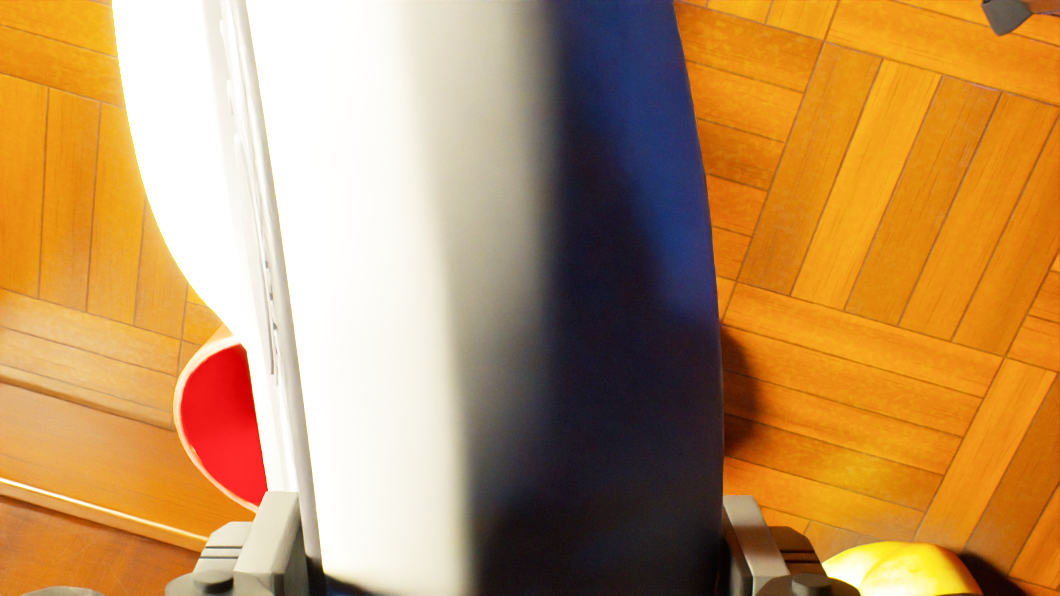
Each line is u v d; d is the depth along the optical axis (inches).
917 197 27.42
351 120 8.29
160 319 31.91
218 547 9.46
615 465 8.67
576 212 8.35
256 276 11.14
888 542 30.80
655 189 8.51
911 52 25.98
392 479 8.53
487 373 8.35
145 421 33.52
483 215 8.26
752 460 31.22
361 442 8.49
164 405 33.18
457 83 8.29
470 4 8.39
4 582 30.28
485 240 8.26
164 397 33.05
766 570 8.74
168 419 33.37
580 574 8.91
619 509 8.79
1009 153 26.66
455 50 8.32
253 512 32.18
